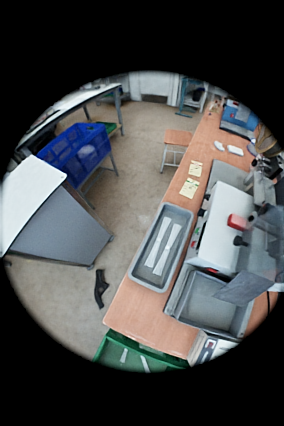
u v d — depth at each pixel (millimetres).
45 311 928
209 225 297
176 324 326
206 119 820
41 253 509
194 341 299
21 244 392
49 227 498
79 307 970
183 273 372
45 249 524
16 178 471
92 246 937
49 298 985
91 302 994
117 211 1366
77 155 865
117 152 1790
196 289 348
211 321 306
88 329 891
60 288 1033
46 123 783
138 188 1490
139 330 320
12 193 431
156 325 326
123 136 1982
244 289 231
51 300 979
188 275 369
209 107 968
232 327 281
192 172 566
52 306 956
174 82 2077
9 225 364
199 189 526
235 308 315
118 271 1112
